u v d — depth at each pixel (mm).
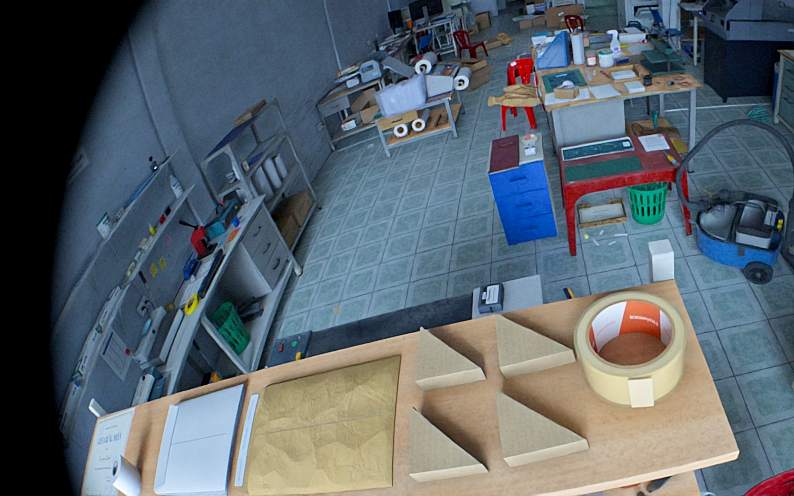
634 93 2783
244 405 413
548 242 2947
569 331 490
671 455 398
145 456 324
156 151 1318
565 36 3065
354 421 404
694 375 452
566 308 511
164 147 1393
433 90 3737
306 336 1211
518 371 449
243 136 2476
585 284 2689
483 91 4991
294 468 360
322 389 428
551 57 3177
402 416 419
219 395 402
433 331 492
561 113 2807
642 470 389
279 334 2477
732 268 2758
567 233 2755
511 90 4002
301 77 3385
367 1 4861
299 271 2841
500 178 2497
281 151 3189
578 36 3081
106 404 866
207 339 2052
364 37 5008
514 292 1309
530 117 3992
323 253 3032
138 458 317
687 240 2929
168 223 1585
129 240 1157
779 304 2568
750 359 2330
